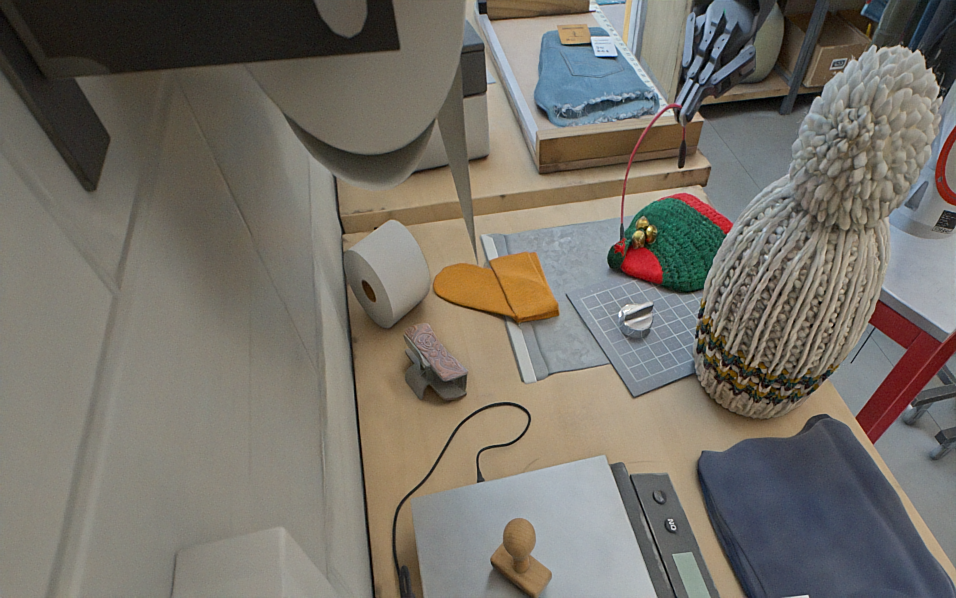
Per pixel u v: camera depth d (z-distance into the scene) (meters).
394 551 0.503
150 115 0.235
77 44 0.158
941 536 1.633
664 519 0.501
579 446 0.576
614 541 0.469
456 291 0.681
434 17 0.192
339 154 0.237
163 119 0.247
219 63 0.170
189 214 0.255
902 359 0.744
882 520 0.526
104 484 0.157
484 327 0.661
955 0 1.401
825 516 0.525
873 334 2.069
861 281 0.460
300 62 0.191
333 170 0.228
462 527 0.470
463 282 0.690
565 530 0.473
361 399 0.597
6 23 0.150
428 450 0.566
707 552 0.519
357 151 0.219
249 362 0.295
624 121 0.822
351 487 0.494
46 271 0.150
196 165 0.276
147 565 0.169
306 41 0.172
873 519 0.525
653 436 0.587
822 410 0.615
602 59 0.961
